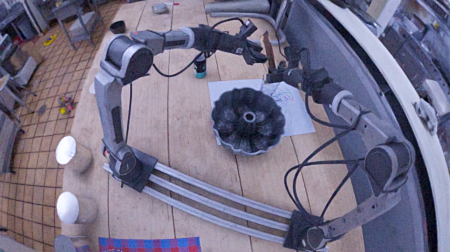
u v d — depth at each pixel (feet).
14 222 3.095
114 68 0.939
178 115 2.275
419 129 1.347
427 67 5.027
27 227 3.194
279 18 3.080
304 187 1.890
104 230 1.539
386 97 1.770
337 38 2.408
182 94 2.436
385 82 1.986
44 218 3.531
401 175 0.643
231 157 2.041
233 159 2.031
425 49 5.064
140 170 1.773
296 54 1.483
